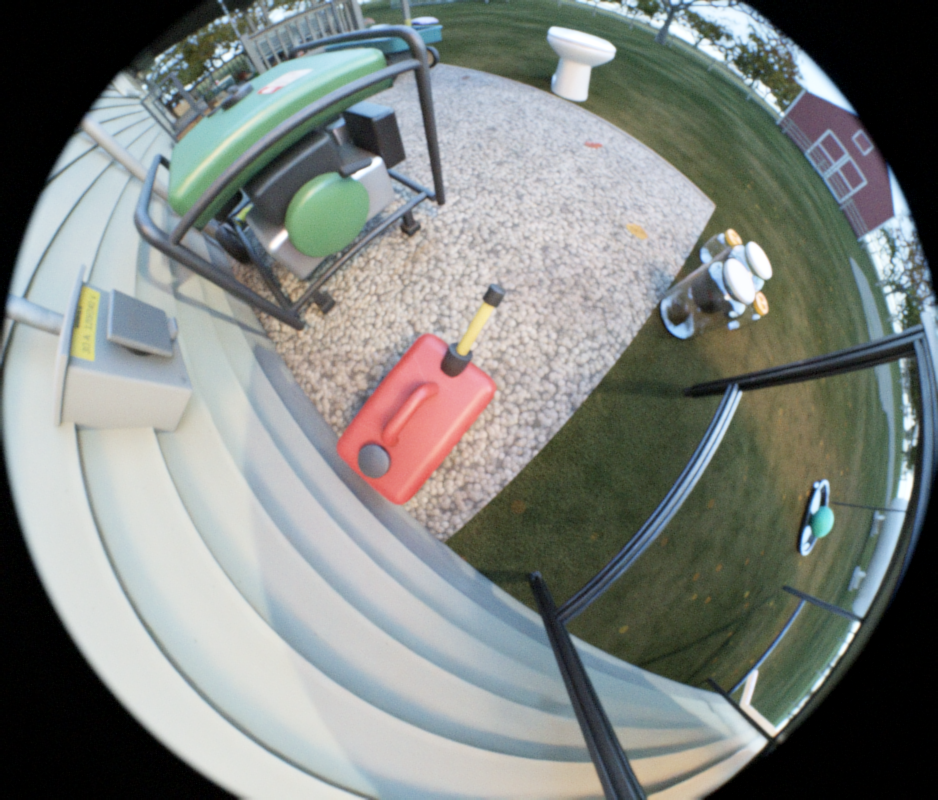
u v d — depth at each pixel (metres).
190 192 0.169
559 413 0.652
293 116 0.189
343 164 0.395
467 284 0.697
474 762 0.084
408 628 0.277
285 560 0.225
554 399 0.656
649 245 0.716
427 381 0.463
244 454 0.303
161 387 0.153
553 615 0.405
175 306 0.299
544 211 0.729
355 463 0.449
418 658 0.225
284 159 0.296
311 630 0.171
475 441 0.646
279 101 0.167
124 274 0.162
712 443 0.431
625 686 0.360
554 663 0.375
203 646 0.063
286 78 0.170
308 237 0.426
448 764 0.075
